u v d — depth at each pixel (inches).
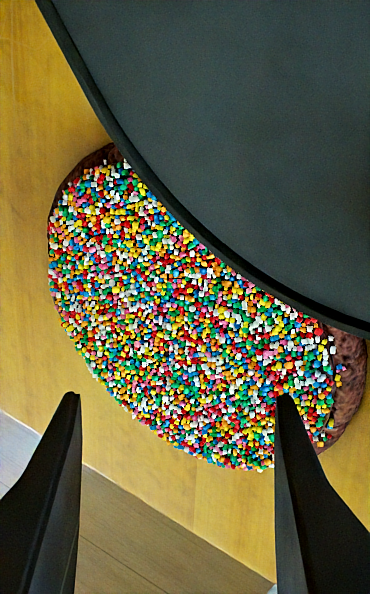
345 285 4.94
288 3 4.41
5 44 10.94
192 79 4.92
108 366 11.72
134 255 10.58
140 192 10.07
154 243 10.34
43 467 8.23
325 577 7.26
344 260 4.87
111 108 5.32
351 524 7.70
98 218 10.61
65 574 8.52
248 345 10.23
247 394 10.67
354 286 4.91
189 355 10.84
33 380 13.75
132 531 75.22
